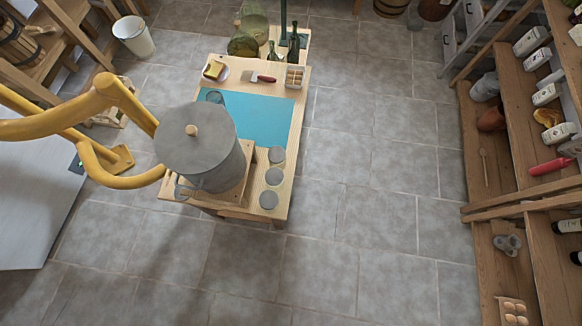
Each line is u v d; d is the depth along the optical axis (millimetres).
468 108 1912
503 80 1540
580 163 1331
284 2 1406
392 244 1661
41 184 1501
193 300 1544
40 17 1818
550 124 1384
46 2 1535
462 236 1678
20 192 1394
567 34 1223
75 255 1644
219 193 837
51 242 1622
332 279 1585
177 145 635
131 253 1649
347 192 1796
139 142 1950
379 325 1491
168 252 1649
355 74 2189
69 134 1437
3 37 1446
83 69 2221
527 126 1420
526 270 1489
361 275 1593
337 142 1943
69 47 2115
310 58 2257
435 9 2286
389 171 1852
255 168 1034
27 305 1539
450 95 2101
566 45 1197
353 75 2184
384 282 1577
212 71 1165
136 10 2280
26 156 1396
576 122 1382
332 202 1768
